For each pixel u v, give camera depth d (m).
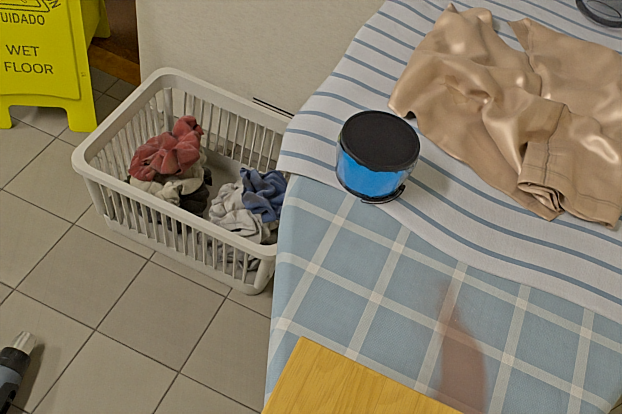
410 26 0.675
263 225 1.395
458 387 0.425
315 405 0.328
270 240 1.467
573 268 0.506
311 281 0.458
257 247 1.205
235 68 1.486
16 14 1.386
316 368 0.341
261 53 1.419
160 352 1.300
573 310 0.481
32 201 1.474
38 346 1.265
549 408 0.427
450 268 0.486
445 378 0.427
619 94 0.609
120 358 1.278
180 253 1.391
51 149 1.577
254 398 1.273
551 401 0.431
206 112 1.641
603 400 0.439
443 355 0.438
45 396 1.210
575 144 0.585
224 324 1.363
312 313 0.442
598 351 0.462
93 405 1.212
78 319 1.314
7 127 1.589
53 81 1.510
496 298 0.476
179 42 1.501
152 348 1.302
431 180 0.540
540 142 0.589
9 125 1.586
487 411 0.419
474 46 0.643
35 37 1.428
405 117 0.584
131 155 1.608
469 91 0.596
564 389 0.438
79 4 1.397
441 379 0.427
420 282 0.473
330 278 0.462
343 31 1.287
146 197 1.234
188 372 1.284
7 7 1.373
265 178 1.414
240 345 1.339
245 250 1.210
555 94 0.623
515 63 0.645
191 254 1.452
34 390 1.211
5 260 1.369
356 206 0.509
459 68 0.585
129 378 1.256
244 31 1.394
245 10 1.351
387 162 0.480
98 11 1.744
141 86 1.421
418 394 0.342
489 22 0.681
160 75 1.453
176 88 1.491
